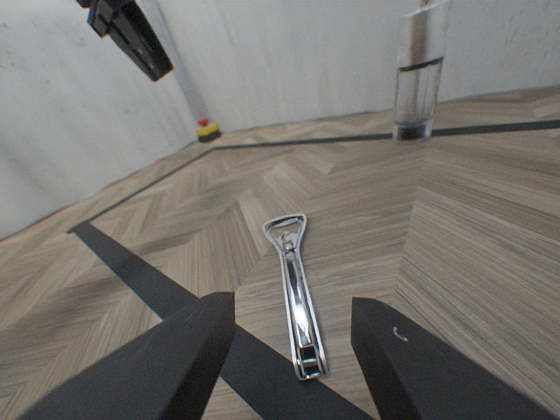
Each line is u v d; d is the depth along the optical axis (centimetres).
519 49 36.1
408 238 18.4
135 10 24.6
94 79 60.7
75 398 5.2
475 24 36.9
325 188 29.1
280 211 27.5
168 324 8.1
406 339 7.2
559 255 14.0
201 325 8.0
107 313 21.2
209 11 60.9
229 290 19.2
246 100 74.4
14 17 48.8
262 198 31.8
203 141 79.8
